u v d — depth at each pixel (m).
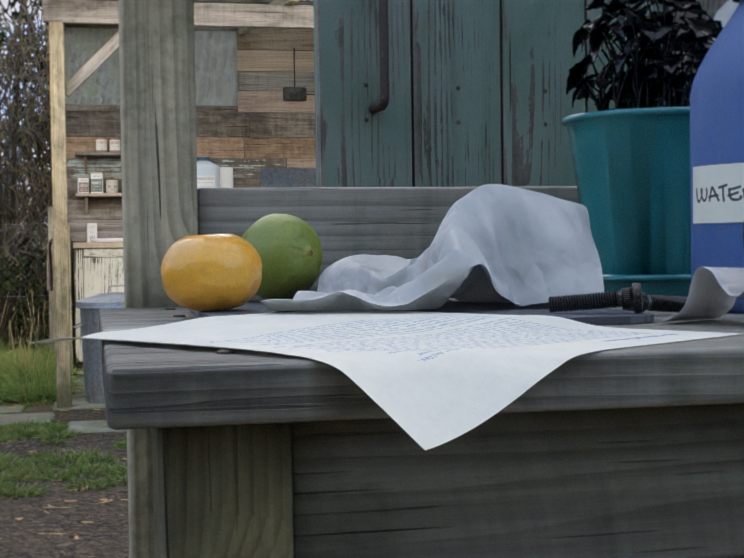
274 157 9.441
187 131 0.987
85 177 9.163
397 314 0.740
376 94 1.697
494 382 0.512
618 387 0.537
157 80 0.981
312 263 0.912
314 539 0.556
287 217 0.917
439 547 0.567
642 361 0.539
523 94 1.779
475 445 0.570
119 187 9.212
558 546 0.579
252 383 0.505
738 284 0.687
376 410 0.516
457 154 1.743
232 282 0.796
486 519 0.572
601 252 0.926
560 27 1.798
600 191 0.915
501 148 1.775
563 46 1.800
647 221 0.896
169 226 0.986
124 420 0.495
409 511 0.564
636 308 0.719
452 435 0.488
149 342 0.598
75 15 6.903
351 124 1.685
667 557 0.591
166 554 0.528
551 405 0.531
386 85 1.653
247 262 0.803
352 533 0.559
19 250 10.396
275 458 0.536
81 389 7.605
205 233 1.007
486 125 1.759
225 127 9.360
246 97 9.386
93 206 9.180
